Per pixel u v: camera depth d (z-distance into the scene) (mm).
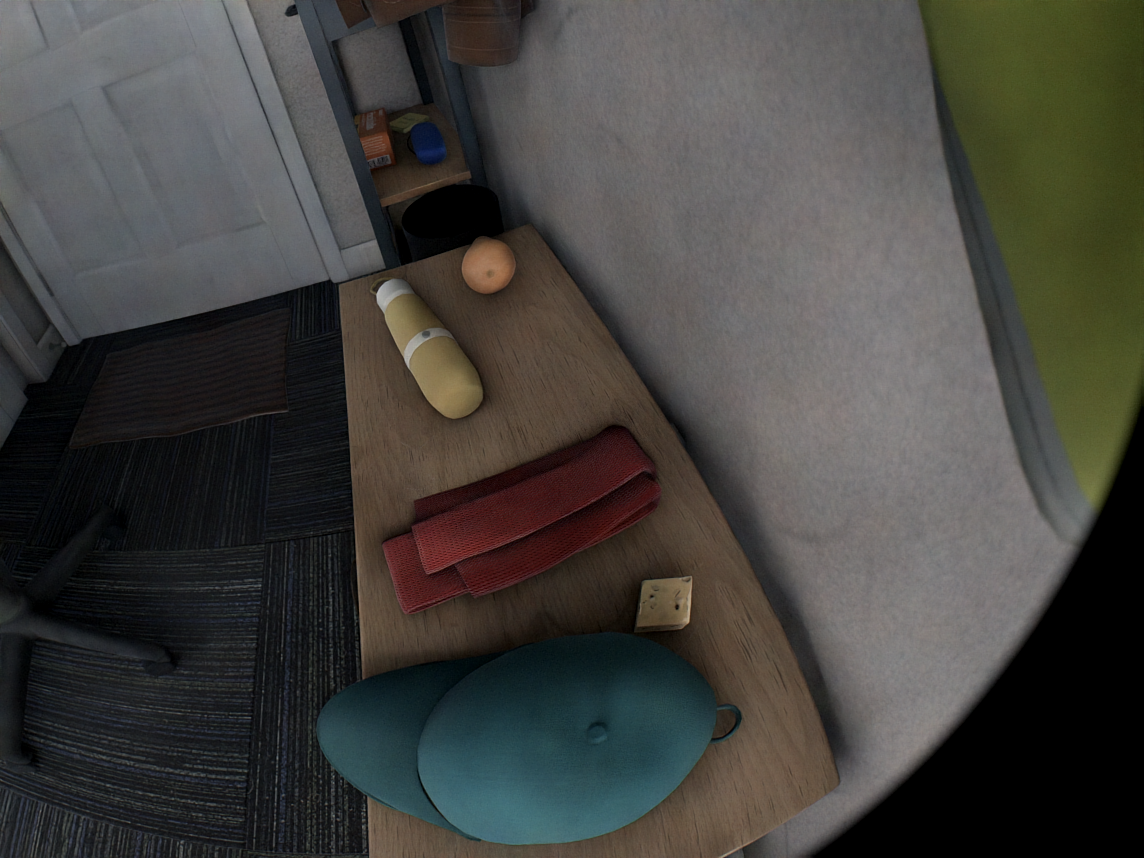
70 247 1563
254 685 527
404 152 1107
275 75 1374
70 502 995
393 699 212
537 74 570
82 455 1147
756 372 242
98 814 273
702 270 305
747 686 119
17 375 1464
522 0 496
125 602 717
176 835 251
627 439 333
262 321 1485
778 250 213
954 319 84
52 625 588
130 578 772
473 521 334
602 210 484
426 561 319
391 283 643
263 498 911
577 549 282
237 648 600
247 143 1438
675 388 372
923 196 105
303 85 1382
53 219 1533
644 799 66
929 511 69
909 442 98
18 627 574
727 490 274
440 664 237
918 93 102
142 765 381
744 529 241
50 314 1633
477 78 883
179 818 285
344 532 787
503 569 289
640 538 277
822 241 174
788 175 197
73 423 1278
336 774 354
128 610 699
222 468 1016
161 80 1388
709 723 93
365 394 549
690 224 313
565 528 300
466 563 304
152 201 1503
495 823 88
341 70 1309
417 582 309
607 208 469
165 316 1636
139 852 209
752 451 243
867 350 139
